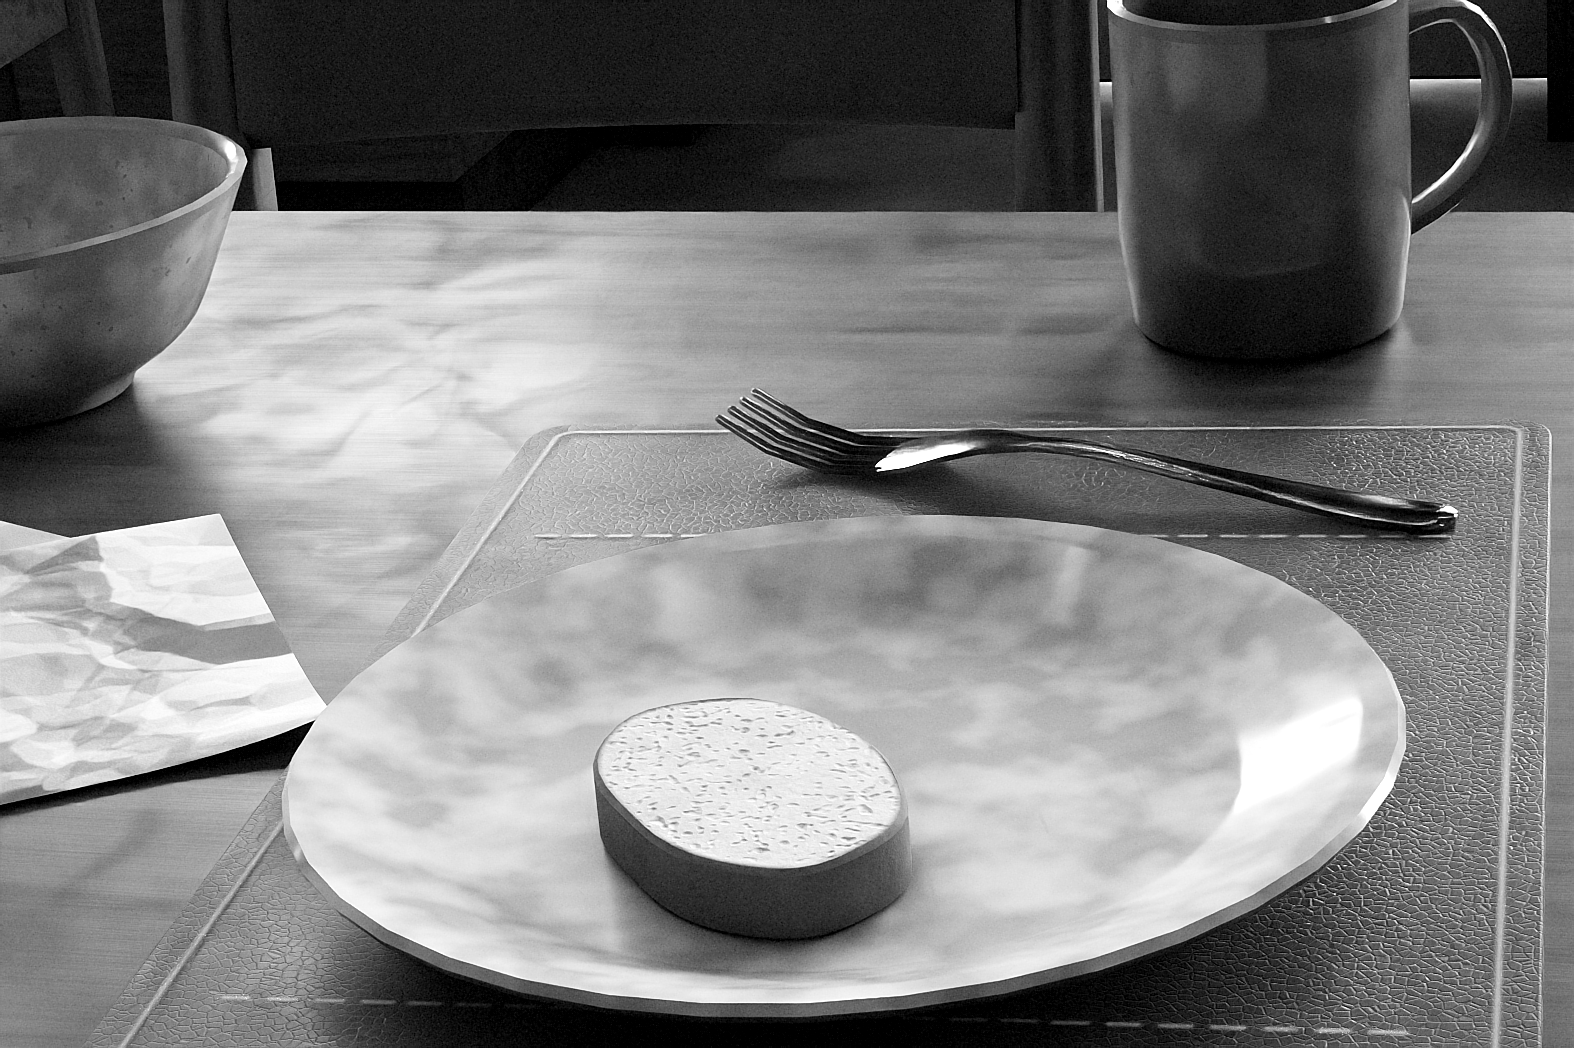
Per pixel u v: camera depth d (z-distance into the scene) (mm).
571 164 3913
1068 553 817
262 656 850
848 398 986
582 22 1473
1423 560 836
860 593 820
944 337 1026
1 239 1086
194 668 847
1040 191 1430
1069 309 1040
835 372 1006
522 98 1485
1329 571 835
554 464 942
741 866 675
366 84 1489
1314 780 705
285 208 3657
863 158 3866
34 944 727
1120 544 814
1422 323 1004
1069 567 813
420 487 949
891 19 1437
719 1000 635
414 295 1103
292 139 1499
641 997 637
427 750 759
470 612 807
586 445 954
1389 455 899
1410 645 793
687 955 675
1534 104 3846
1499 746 743
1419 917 679
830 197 3743
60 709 831
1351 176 964
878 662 793
